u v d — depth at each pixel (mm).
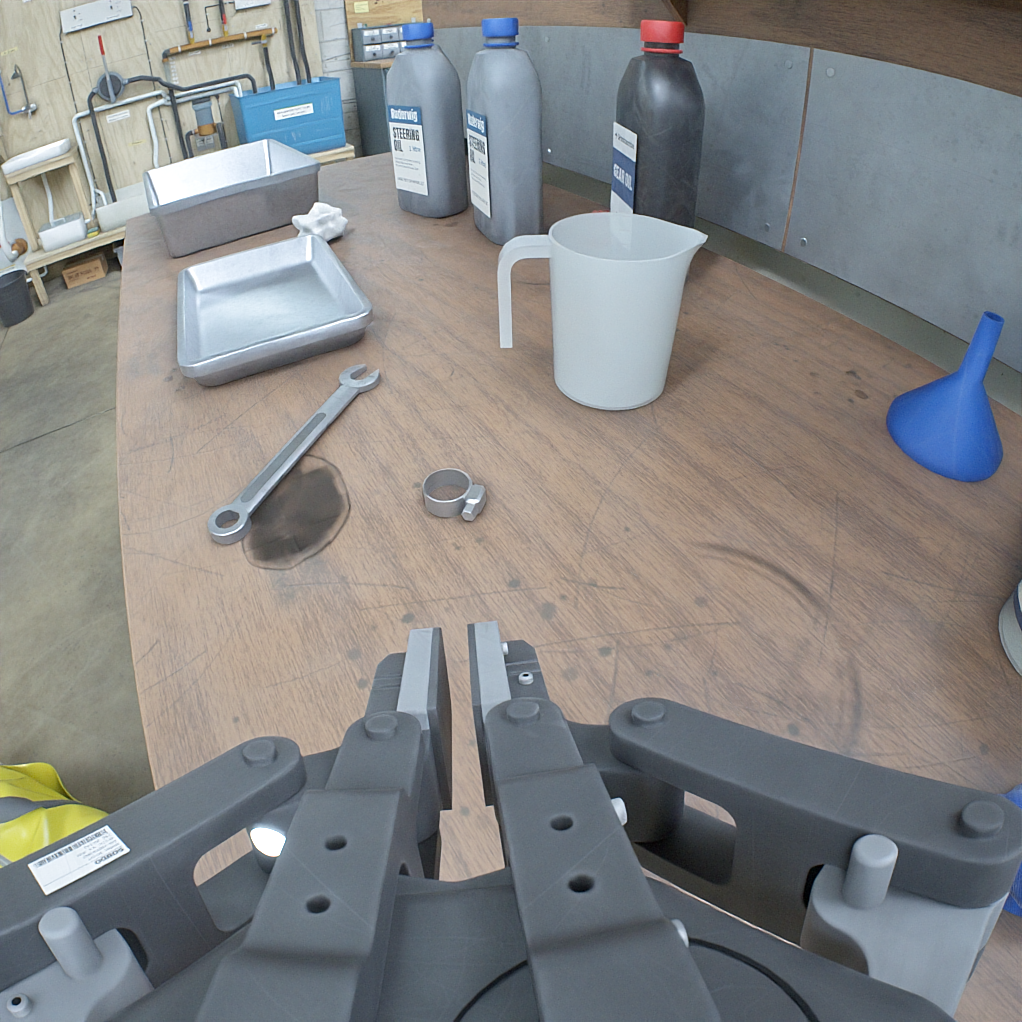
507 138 557
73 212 3195
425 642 117
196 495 339
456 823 191
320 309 525
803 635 243
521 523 313
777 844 56
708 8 481
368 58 3549
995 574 252
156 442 384
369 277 583
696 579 276
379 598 278
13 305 2726
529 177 588
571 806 56
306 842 53
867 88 383
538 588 279
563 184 887
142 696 231
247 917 63
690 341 456
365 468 354
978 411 306
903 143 375
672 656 243
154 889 53
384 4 3564
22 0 2367
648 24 424
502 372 431
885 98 373
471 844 184
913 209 390
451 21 885
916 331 472
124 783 948
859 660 228
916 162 372
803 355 434
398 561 296
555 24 678
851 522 295
